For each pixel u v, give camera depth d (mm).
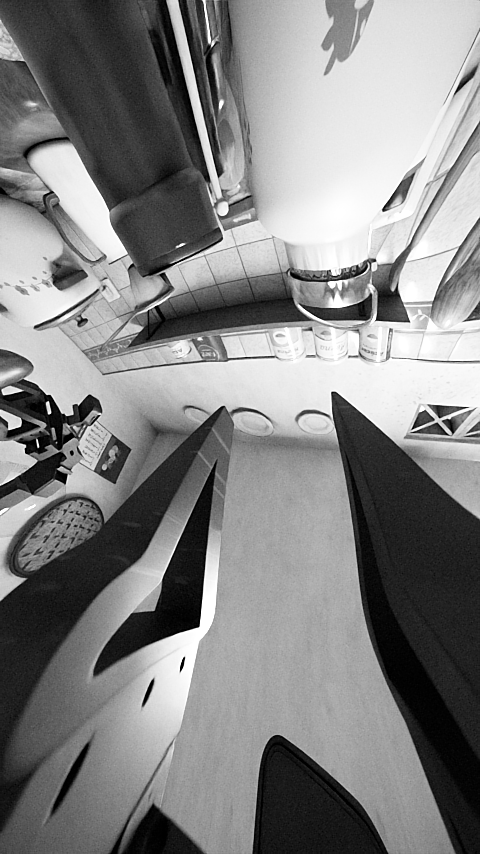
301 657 808
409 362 700
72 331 1004
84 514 1200
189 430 1688
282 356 693
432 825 657
